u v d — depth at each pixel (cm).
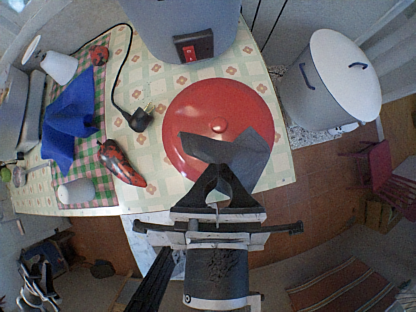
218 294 7.5
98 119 27.2
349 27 35.0
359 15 25.8
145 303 24.2
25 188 27.4
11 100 14.0
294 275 80.0
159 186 26.6
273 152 26.5
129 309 21.3
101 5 19.8
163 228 13.3
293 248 102.7
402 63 46.3
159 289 32.3
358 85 30.2
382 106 105.2
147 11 12.3
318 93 37.5
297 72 43.8
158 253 51.2
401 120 103.8
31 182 27.4
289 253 102.6
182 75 27.3
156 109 27.1
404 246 37.8
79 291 64.9
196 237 11.0
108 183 26.7
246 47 27.3
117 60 27.8
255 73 27.1
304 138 70.1
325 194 103.9
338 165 104.5
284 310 52.1
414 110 103.3
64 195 18.9
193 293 7.8
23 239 42.4
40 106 26.1
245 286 8.5
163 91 27.2
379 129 103.7
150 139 26.9
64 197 18.9
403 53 40.5
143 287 31.4
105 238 105.6
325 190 104.0
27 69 21.2
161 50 21.4
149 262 58.1
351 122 37.7
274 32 46.1
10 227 34.1
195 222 12.1
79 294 61.1
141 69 27.5
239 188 15.5
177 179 26.6
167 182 26.6
